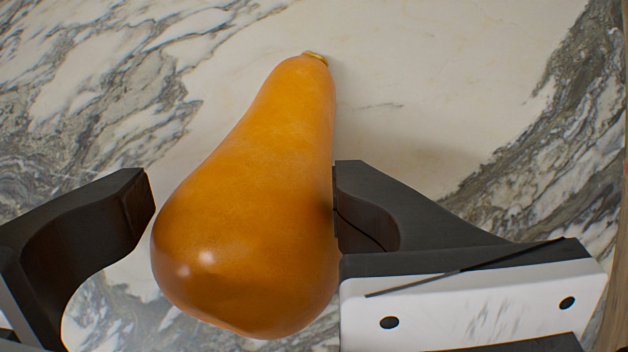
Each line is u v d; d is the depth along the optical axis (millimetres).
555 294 53
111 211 110
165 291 120
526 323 56
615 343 174
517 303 54
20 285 65
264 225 112
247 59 193
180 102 186
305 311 118
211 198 115
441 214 90
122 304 164
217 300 112
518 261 57
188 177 130
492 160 190
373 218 99
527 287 53
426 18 206
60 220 98
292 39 197
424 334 57
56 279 95
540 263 56
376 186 107
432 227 85
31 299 68
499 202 186
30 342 65
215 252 107
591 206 189
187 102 186
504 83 200
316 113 150
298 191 123
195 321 165
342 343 58
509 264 57
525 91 200
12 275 64
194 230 110
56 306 92
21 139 176
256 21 198
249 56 194
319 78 160
